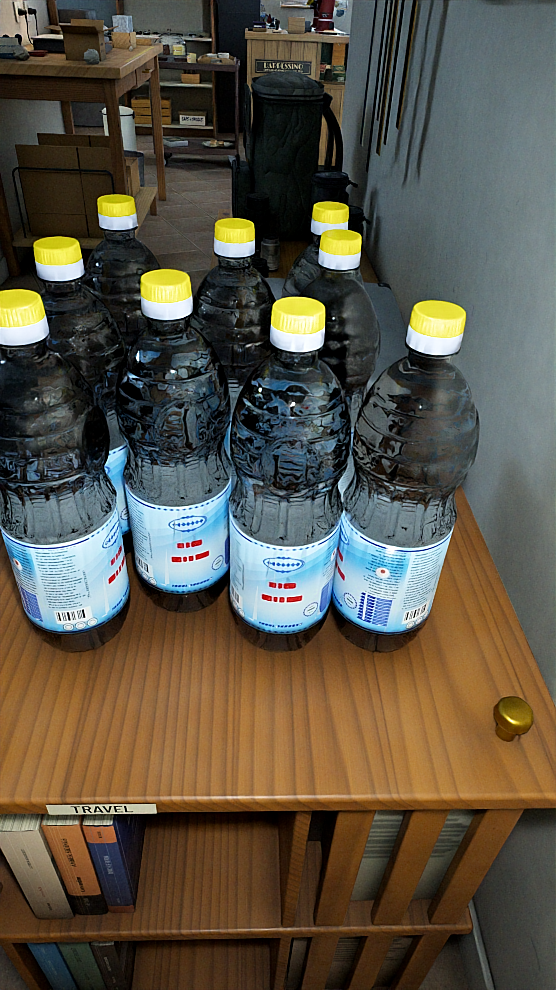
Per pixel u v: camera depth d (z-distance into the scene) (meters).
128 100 6.114
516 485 0.819
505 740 0.453
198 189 4.622
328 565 0.454
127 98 6.062
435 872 0.584
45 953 0.675
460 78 1.056
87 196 3.012
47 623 0.463
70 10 3.479
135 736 0.445
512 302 0.838
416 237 1.319
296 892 0.549
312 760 0.436
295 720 0.460
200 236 3.743
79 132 6.214
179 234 3.762
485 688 0.487
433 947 0.646
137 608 0.537
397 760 0.439
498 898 0.859
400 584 0.446
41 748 0.435
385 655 0.508
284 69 4.659
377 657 0.506
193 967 0.804
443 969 0.954
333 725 0.458
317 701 0.473
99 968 0.715
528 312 0.790
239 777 0.425
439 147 1.168
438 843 0.546
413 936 0.687
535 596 0.761
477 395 0.960
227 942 0.826
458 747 0.448
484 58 0.949
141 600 0.544
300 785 0.422
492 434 0.900
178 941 0.825
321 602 0.474
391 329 1.081
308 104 1.683
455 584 0.573
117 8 5.591
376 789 0.422
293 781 0.424
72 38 2.717
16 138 3.229
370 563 0.442
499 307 0.881
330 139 1.908
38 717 0.454
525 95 0.807
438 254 1.165
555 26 0.730
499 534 0.871
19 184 3.280
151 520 0.461
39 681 0.477
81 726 0.449
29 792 0.411
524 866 0.782
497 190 0.893
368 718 0.463
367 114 1.882
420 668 0.500
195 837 0.660
